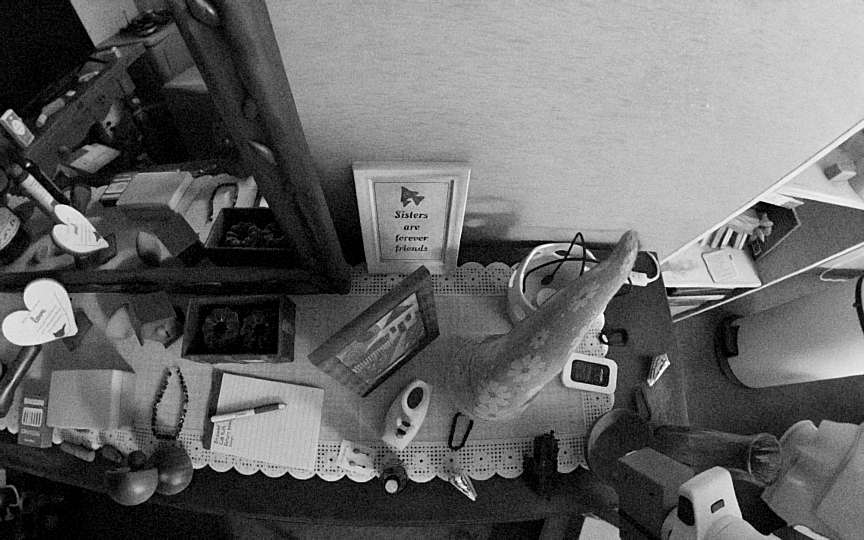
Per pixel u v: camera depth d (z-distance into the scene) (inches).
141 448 18.71
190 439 19.21
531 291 22.47
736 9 8.02
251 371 20.81
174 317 19.44
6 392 17.96
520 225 23.15
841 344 31.71
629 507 15.21
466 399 16.48
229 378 20.39
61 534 35.40
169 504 17.95
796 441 39.89
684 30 9.18
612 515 28.33
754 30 8.52
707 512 10.79
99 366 20.28
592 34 9.92
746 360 47.77
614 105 12.86
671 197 19.13
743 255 37.10
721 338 53.47
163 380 20.28
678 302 45.17
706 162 15.68
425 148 15.95
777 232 30.88
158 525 41.46
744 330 49.20
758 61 9.61
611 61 10.86
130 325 20.51
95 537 39.60
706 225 22.23
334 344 13.84
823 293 36.17
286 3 8.94
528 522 44.20
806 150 13.55
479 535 43.54
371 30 10.11
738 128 13.06
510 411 15.72
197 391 20.19
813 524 29.81
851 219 23.92
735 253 37.13
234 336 19.84
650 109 12.83
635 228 23.15
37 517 32.24
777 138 13.18
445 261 22.35
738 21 8.38
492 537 43.46
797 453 35.71
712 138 13.95
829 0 6.68
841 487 27.81
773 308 45.60
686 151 15.07
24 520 30.21
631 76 11.37
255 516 18.11
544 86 12.27
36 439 17.32
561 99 12.83
